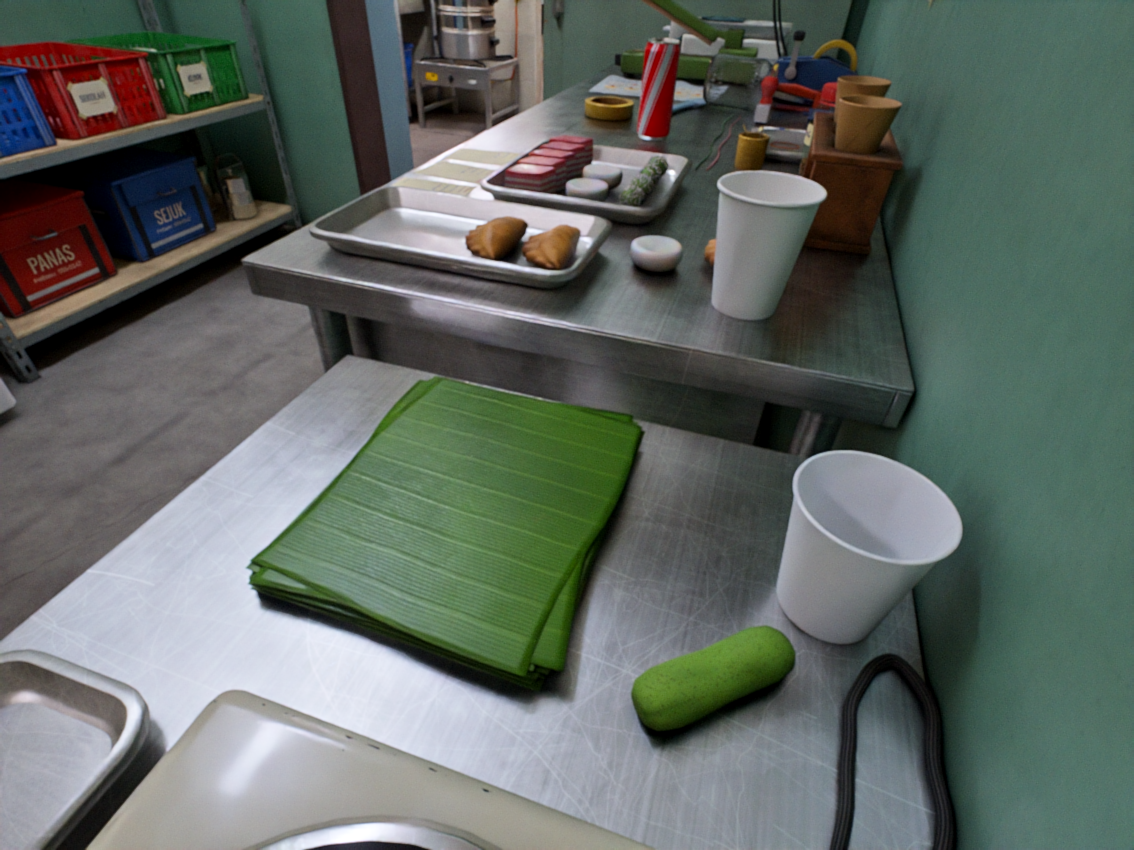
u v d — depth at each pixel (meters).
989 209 0.429
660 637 0.359
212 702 0.259
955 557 0.351
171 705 0.318
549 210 0.705
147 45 2.409
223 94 2.446
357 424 0.504
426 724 0.314
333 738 0.249
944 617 0.348
